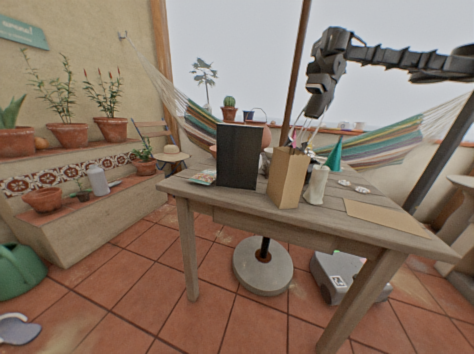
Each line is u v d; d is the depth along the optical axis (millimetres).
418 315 828
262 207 420
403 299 898
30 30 889
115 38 1309
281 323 753
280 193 409
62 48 1031
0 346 621
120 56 1370
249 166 478
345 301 525
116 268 947
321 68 418
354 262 927
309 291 903
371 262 436
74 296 796
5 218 905
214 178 527
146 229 1266
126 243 1124
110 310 754
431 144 1377
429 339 737
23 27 865
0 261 716
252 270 919
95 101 1256
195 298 803
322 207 447
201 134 1490
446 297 927
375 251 411
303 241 445
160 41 1611
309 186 457
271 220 452
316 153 1417
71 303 767
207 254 1086
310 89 388
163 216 1433
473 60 493
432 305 879
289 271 943
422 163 1446
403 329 767
